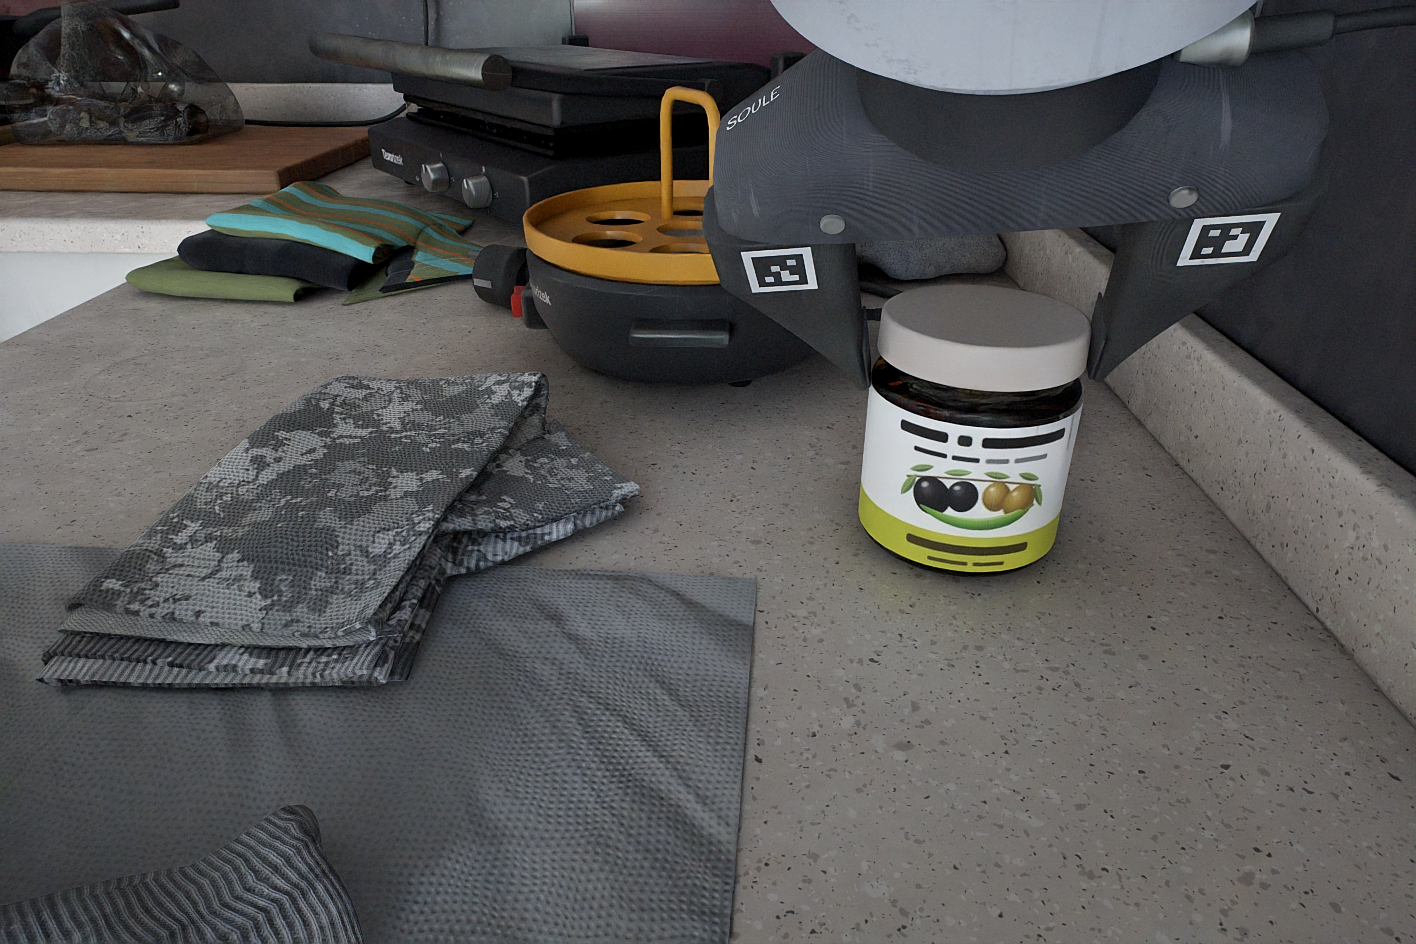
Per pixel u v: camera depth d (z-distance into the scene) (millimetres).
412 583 282
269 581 279
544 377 398
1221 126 184
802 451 393
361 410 377
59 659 261
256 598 275
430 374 469
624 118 703
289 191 657
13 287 824
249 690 259
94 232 777
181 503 314
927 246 602
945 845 214
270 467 331
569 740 242
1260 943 192
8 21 1099
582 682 262
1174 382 385
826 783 230
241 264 577
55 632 282
